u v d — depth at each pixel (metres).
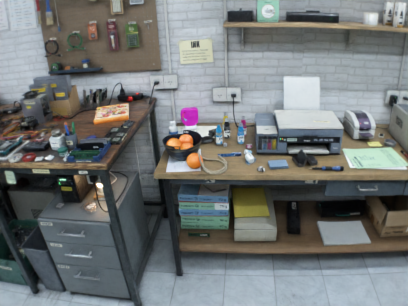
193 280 1.912
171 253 2.123
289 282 1.863
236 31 1.849
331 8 1.737
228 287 1.855
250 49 1.892
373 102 1.971
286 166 1.557
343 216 2.076
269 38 1.852
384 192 1.554
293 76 1.945
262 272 1.947
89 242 1.546
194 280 1.911
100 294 1.741
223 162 1.623
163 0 1.787
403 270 1.855
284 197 2.358
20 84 2.102
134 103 1.968
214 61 1.943
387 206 2.044
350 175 1.485
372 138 1.811
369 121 1.788
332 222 2.016
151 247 2.011
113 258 1.583
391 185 1.532
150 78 1.992
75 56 1.964
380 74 1.884
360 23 1.670
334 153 1.653
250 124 2.066
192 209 1.966
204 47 1.904
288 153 1.675
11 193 2.147
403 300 1.655
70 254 1.550
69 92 1.837
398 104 1.783
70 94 1.826
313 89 1.823
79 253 1.593
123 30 1.870
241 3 1.772
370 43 1.804
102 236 1.517
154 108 2.075
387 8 1.592
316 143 1.738
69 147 1.421
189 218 2.006
